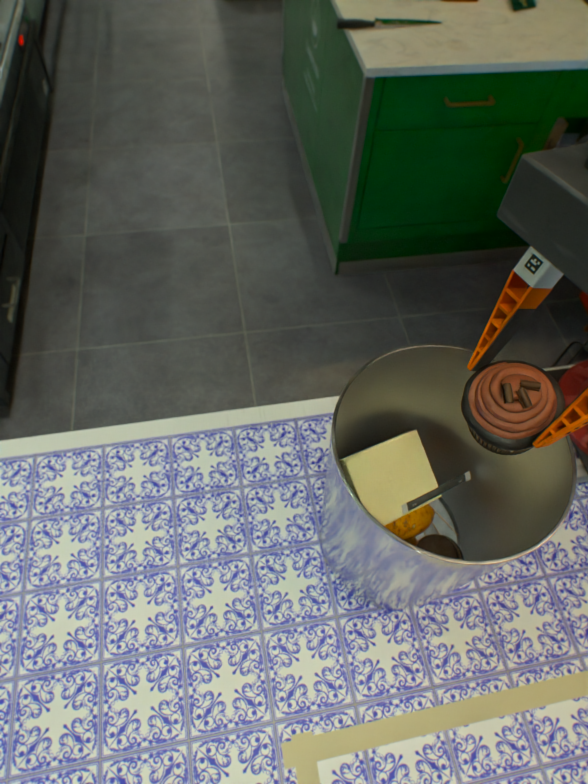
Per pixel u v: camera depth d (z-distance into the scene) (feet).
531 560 2.406
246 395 5.907
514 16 5.355
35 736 1.962
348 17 5.169
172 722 2.006
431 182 5.868
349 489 1.505
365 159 5.480
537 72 4.992
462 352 1.828
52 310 6.437
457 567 1.446
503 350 6.429
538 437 1.088
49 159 8.029
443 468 2.379
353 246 6.587
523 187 0.772
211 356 6.175
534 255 1.050
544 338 6.563
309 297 6.750
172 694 2.055
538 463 1.798
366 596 2.154
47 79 8.404
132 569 2.302
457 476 2.328
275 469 2.590
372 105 4.997
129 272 6.839
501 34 5.125
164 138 8.459
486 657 2.179
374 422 2.178
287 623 2.213
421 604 2.168
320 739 1.998
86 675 2.076
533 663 2.175
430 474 2.164
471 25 5.200
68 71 9.414
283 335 6.395
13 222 6.248
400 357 1.845
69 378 5.919
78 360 6.056
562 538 2.469
